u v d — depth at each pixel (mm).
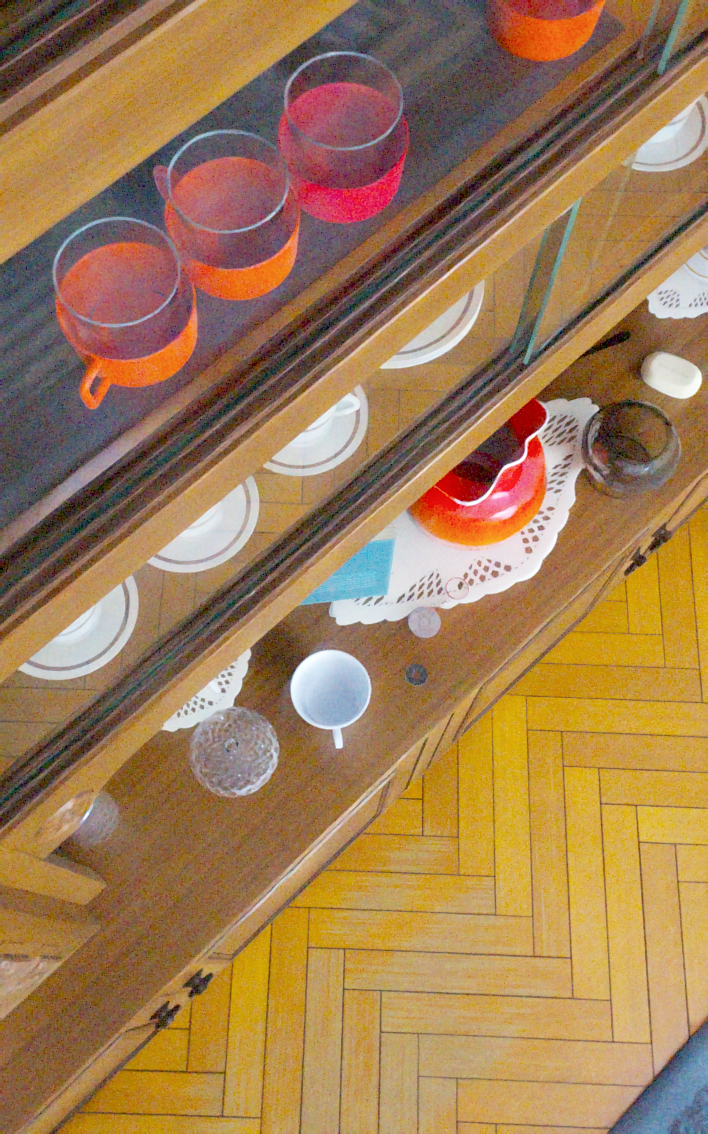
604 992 1847
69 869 1113
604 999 1844
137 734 928
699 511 2131
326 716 1338
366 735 1347
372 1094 1796
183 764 1335
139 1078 1804
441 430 985
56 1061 1229
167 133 398
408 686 1367
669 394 1495
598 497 1452
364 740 1345
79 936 1218
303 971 1856
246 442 648
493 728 1991
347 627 1392
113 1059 1523
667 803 1948
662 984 1851
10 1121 1210
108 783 1328
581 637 2048
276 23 399
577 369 1514
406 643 1385
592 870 1910
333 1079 1803
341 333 671
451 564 1419
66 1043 1235
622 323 1538
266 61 410
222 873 1294
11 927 960
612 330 1534
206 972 1606
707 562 2097
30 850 964
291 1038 1823
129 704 906
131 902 1283
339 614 1397
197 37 375
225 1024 1830
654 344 1527
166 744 1343
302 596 1002
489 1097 1795
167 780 1329
